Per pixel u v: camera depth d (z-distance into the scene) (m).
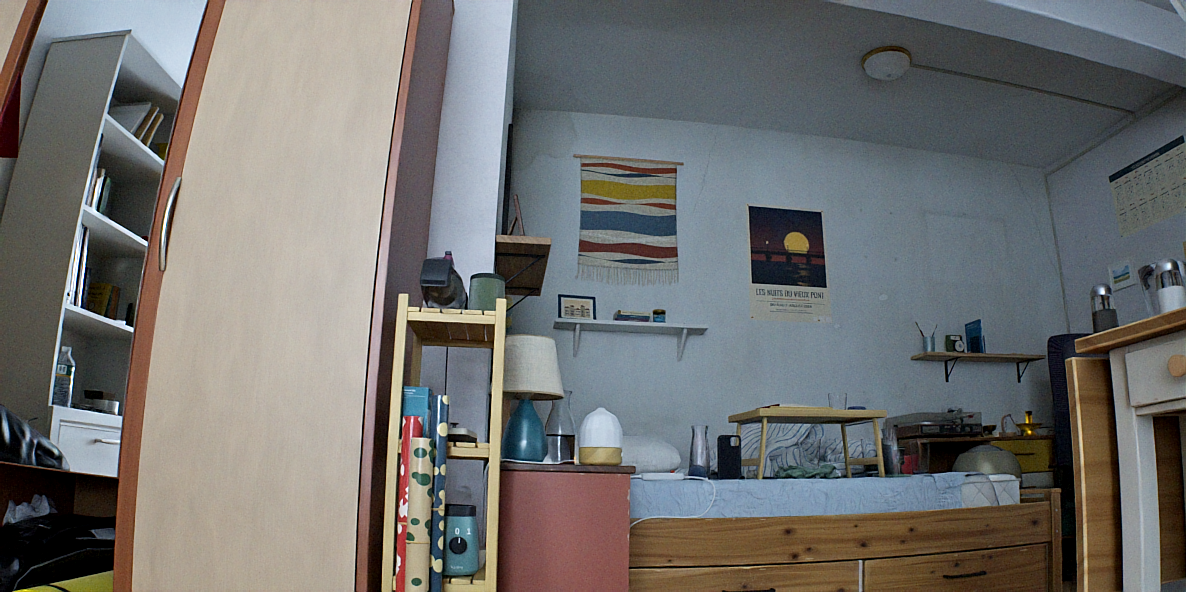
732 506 2.246
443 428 1.247
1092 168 4.027
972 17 2.622
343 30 1.450
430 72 1.749
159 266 1.271
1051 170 4.421
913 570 2.235
